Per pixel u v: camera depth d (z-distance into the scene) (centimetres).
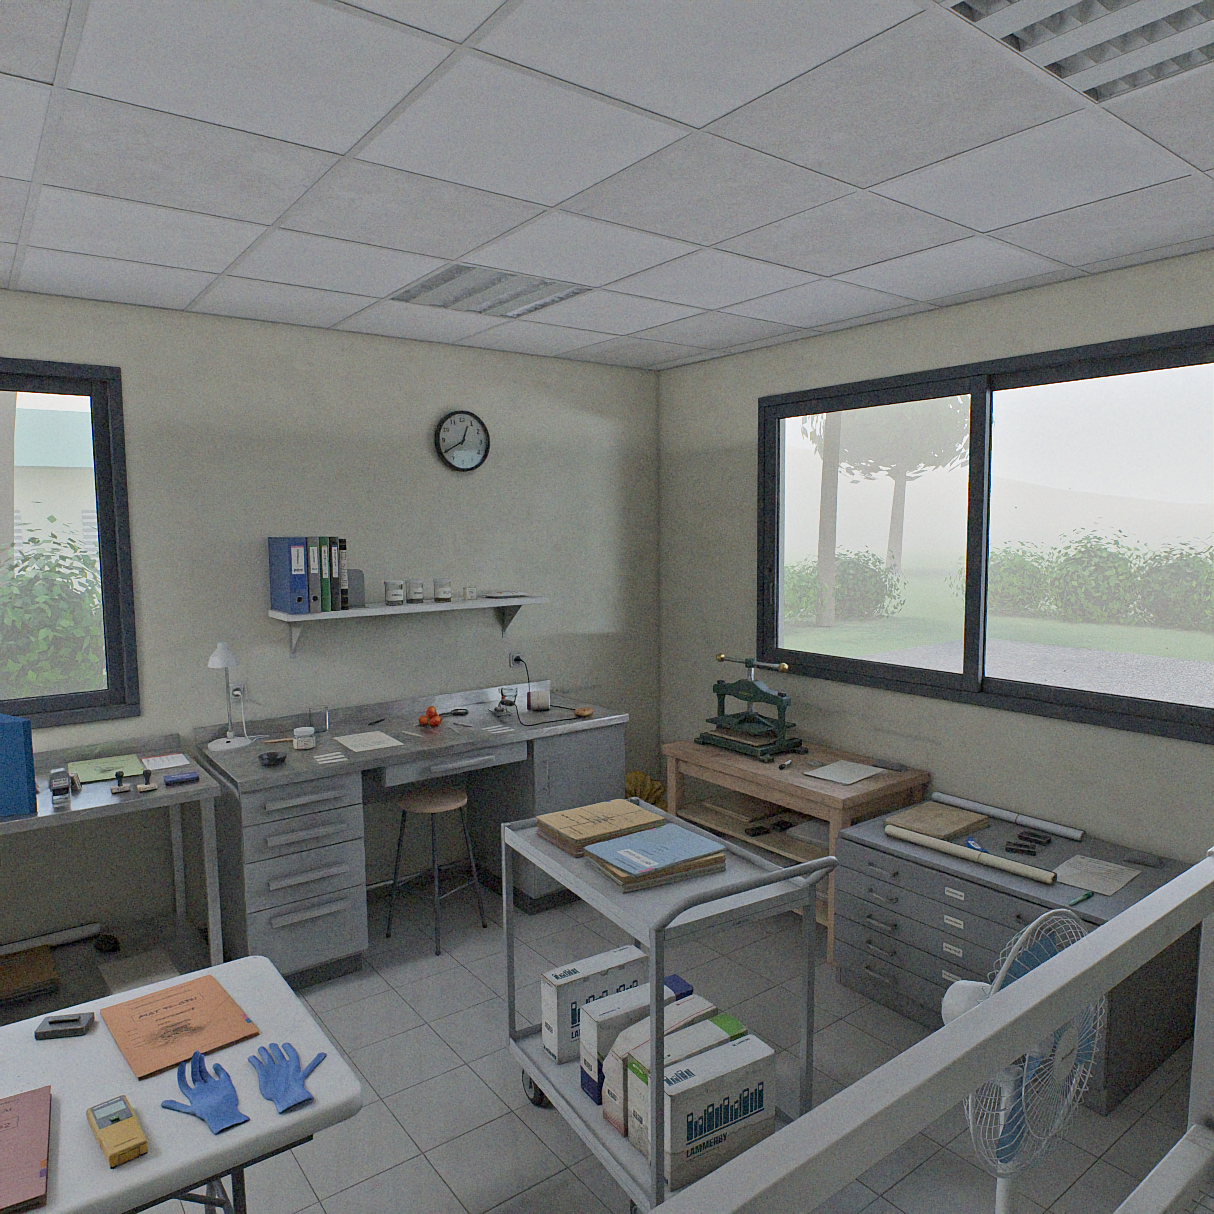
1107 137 200.0
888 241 275.2
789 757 404.7
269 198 233.6
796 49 162.4
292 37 156.3
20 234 257.7
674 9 149.4
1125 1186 233.0
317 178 220.7
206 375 361.0
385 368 407.5
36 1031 180.2
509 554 455.0
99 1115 153.0
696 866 233.9
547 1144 253.0
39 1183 137.5
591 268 302.2
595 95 179.0
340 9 147.6
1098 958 45.6
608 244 276.3
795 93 179.2
